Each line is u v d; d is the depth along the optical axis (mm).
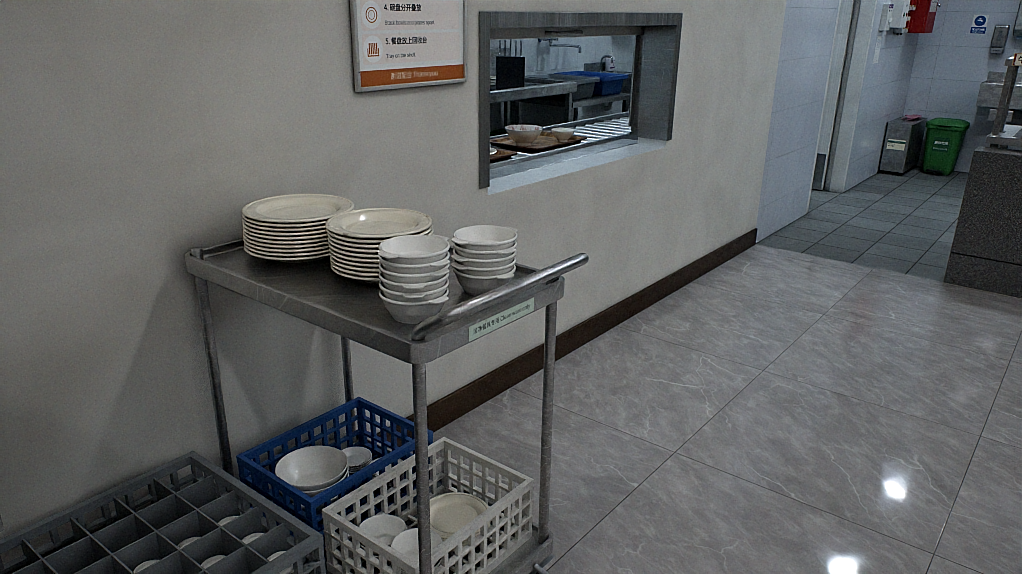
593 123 4303
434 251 1456
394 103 2162
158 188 1675
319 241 1685
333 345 2194
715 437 2646
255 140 1837
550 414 1721
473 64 2383
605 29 3233
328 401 2230
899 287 4122
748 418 2773
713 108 3872
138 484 1730
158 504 1676
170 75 1637
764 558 2067
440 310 1478
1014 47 6659
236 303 1903
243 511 1723
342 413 2130
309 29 1884
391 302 1383
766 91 4392
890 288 4105
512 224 2743
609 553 2075
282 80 1857
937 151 6956
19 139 1439
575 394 2922
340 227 1590
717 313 3725
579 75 6249
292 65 1870
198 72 1685
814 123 5235
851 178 6368
